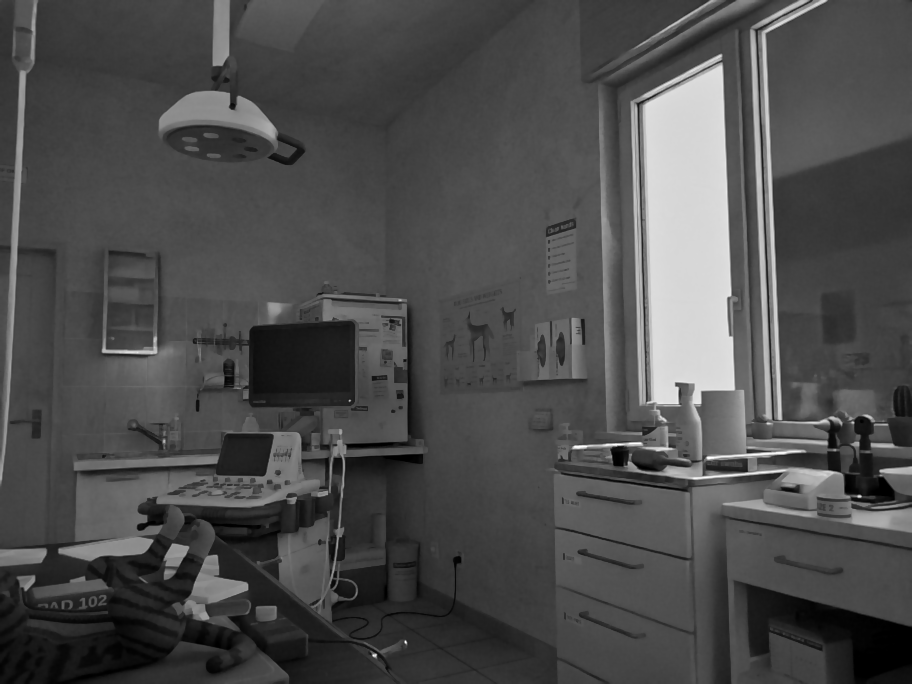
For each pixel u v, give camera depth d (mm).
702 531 1714
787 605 1843
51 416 3660
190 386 4003
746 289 2285
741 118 2330
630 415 2728
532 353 3046
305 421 2981
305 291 4367
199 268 4074
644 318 2726
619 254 2826
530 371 3178
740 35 2355
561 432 2978
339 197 4516
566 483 2093
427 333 4084
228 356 4061
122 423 3821
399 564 3963
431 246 4069
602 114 2833
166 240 3999
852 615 1697
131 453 3749
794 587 1506
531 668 2956
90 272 3803
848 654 1535
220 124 1103
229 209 4179
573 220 2944
